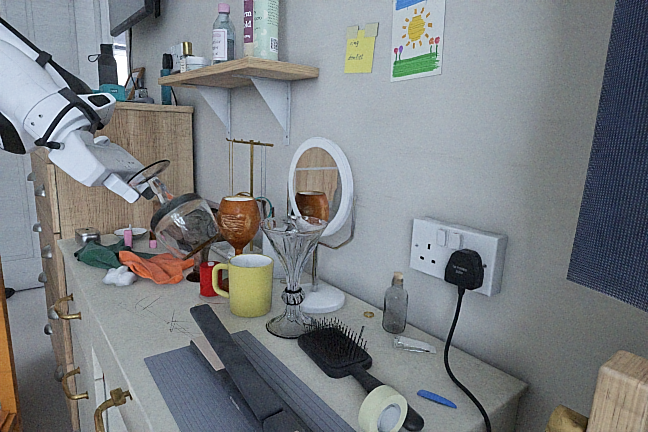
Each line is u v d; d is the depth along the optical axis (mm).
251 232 782
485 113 579
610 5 451
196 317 569
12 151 666
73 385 1325
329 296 774
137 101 1450
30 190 2503
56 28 2433
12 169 2431
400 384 538
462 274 572
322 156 718
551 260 527
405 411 447
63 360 1390
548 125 514
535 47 517
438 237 622
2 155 2389
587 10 469
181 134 1385
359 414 432
